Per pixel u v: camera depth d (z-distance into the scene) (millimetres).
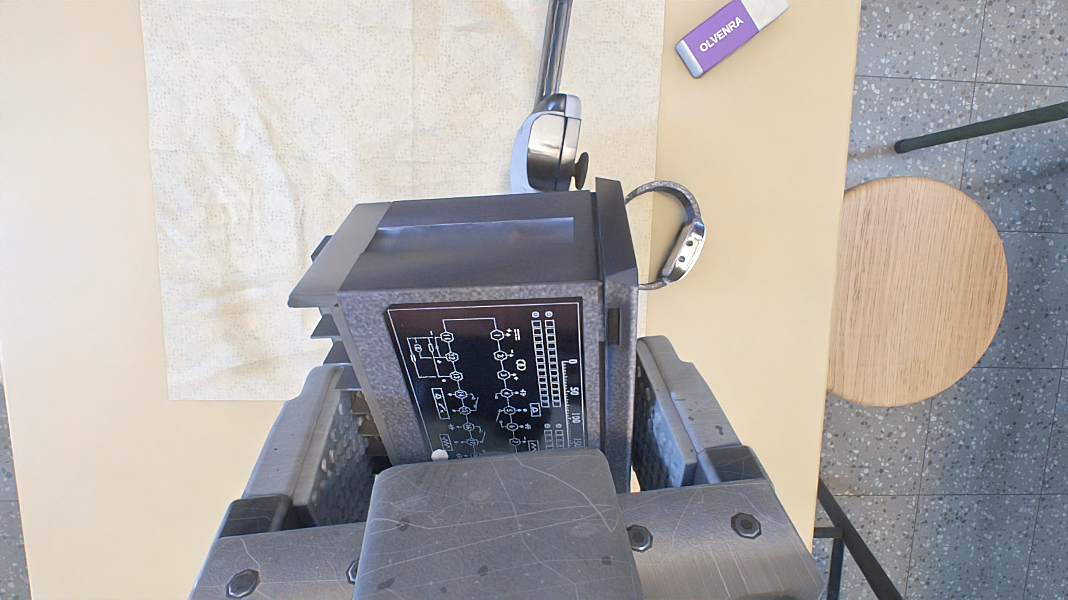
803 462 343
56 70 282
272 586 79
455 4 290
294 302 110
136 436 311
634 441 145
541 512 63
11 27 277
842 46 308
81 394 306
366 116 294
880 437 1170
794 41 306
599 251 112
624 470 135
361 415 141
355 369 121
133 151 290
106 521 317
